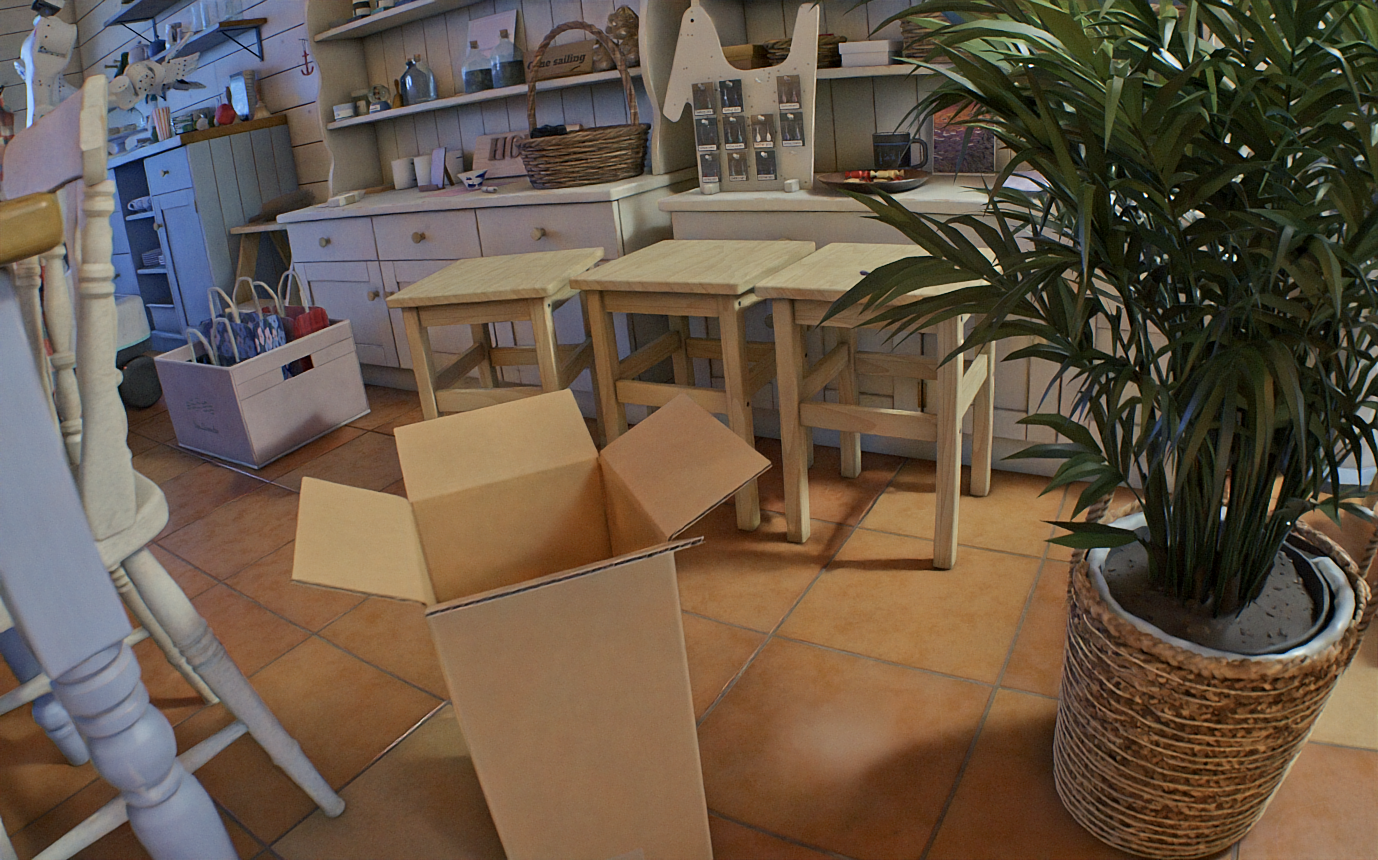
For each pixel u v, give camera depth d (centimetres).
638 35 178.7
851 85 179.4
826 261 136.9
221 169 270.5
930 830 81.5
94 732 46.9
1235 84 45.5
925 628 115.5
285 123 290.6
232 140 272.3
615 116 214.7
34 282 83.1
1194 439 47.9
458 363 167.6
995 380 149.5
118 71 328.0
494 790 68.3
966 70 46.6
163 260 300.2
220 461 203.6
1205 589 68.9
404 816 89.9
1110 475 71.2
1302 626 64.1
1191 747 63.4
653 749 73.2
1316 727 81.3
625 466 79.3
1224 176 47.9
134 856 81.1
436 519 80.0
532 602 64.0
